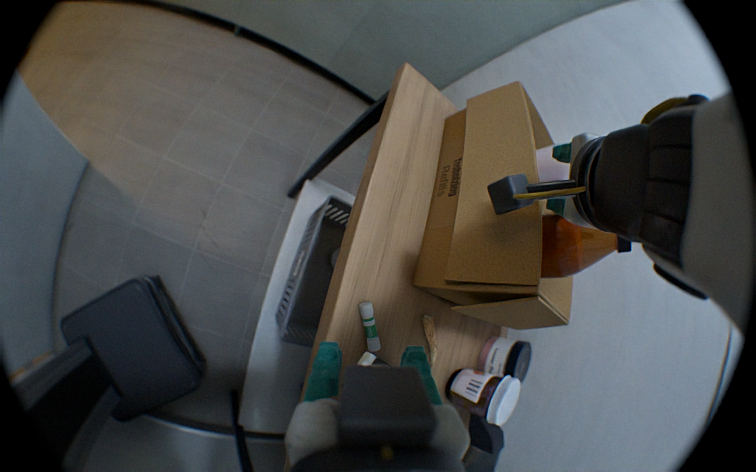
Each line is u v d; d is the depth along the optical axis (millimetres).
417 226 288
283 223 966
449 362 300
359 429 52
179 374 464
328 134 1140
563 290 282
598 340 255
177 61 683
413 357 147
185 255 719
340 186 1148
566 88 440
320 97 1135
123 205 572
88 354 261
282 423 601
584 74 383
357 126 471
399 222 271
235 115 871
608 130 324
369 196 251
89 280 444
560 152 184
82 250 435
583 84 388
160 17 560
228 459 474
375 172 260
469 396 247
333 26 791
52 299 285
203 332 715
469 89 840
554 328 341
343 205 651
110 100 489
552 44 490
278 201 963
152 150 651
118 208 558
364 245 240
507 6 495
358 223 240
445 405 82
